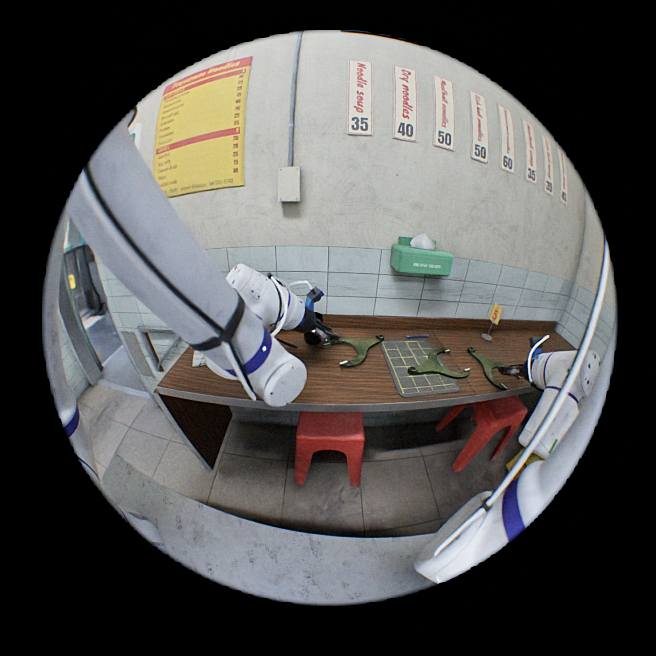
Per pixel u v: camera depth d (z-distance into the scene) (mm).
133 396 1273
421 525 709
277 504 826
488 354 751
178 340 930
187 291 195
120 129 81
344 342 803
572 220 630
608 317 508
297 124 555
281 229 733
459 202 674
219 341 238
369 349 782
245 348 279
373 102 512
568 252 721
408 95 484
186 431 690
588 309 689
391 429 1263
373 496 880
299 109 527
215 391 561
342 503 850
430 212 699
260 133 564
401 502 838
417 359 728
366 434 1234
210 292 219
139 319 902
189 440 699
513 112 428
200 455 755
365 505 838
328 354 750
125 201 118
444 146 573
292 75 447
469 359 726
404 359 728
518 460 140
